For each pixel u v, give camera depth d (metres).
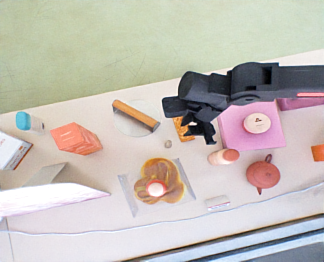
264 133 0.714
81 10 1.546
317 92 0.396
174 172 0.690
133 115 0.702
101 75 1.449
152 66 1.463
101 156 0.748
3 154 0.688
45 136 0.761
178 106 0.510
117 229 0.702
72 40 1.499
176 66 1.464
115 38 1.503
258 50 1.489
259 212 0.714
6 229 0.701
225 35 1.511
